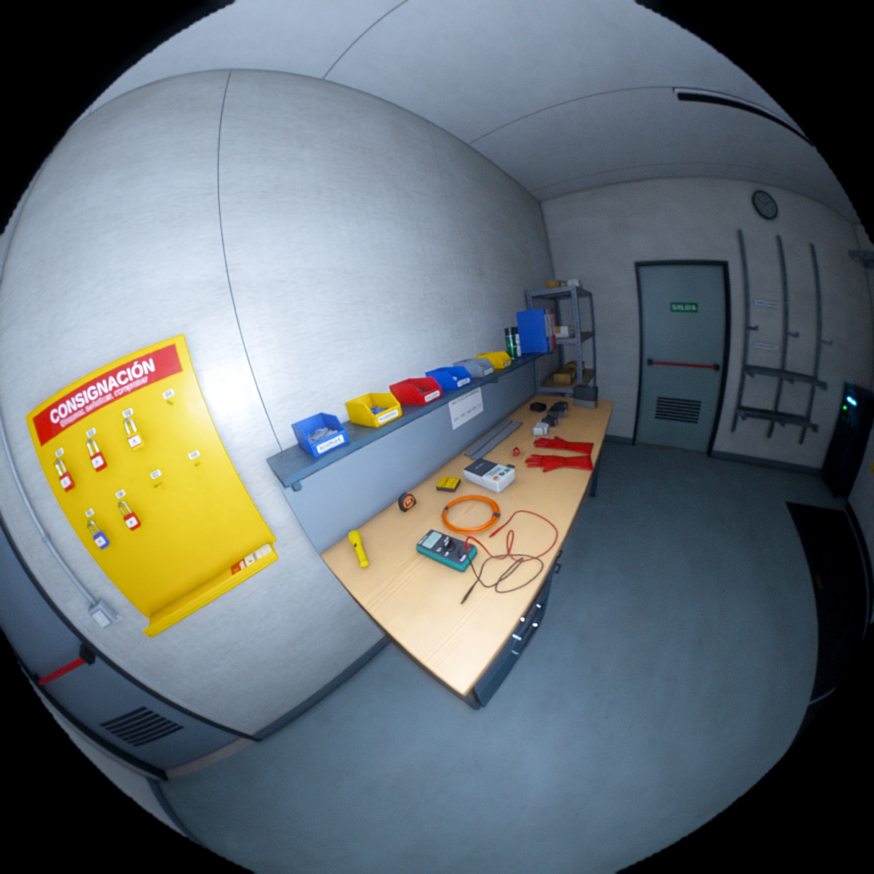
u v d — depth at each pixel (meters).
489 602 0.560
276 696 0.667
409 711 0.792
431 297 1.101
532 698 0.756
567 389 1.950
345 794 0.355
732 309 1.228
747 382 1.340
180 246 0.374
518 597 0.553
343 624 0.948
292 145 0.474
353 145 0.627
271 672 0.670
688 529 1.284
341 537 0.882
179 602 0.426
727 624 0.592
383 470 0.999
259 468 0.670
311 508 0.784
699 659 0.544
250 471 0.649
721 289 1.260
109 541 0.292
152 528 0.408
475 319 1.374
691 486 1.630
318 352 0.766
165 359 0.415
